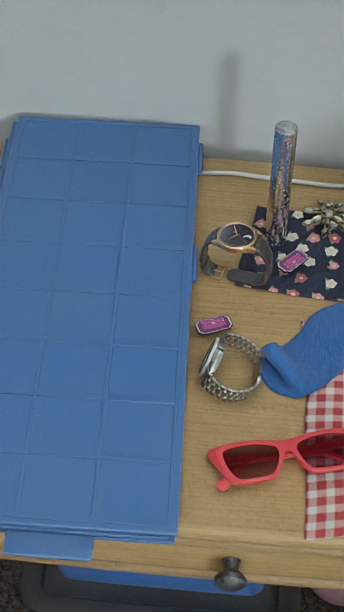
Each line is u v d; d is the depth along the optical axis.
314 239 1.249
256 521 1.005
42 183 1.256
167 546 1.051
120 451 1.025
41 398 1.061
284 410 1.090
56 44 1.262
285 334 1.155
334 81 1.268
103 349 1.103
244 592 1.488
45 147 1.297
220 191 1.298
